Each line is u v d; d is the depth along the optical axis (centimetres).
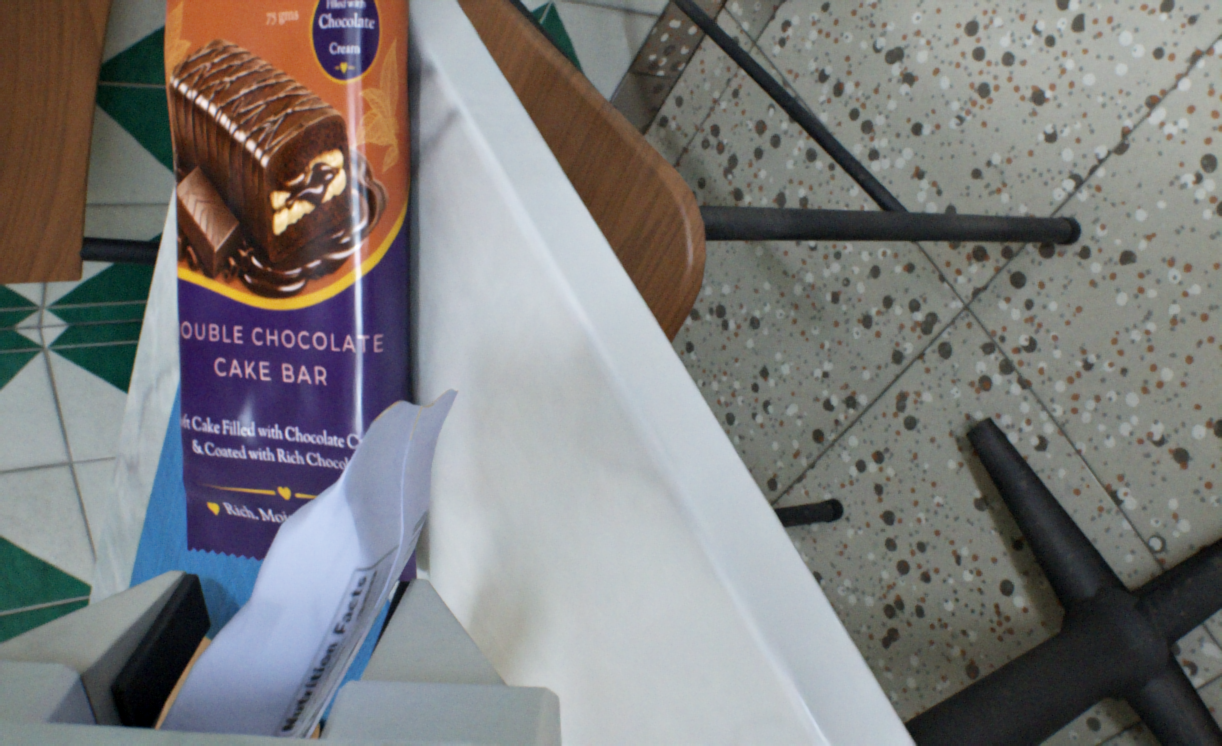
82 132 78.9
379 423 11.1
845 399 108.9
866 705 18.1
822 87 107.4
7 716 10.3
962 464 98.3
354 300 24.9
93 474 97.9
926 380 100.8
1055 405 90.2
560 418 22.1
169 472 46.4
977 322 95.8
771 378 116.8
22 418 97.8
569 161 68.5
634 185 63.7
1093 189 85.5
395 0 24.2
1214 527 79.7
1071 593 85.3
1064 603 85.8
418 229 26.2
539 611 23.4
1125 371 84.8
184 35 25.0
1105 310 85.7
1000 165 92.3
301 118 24.4
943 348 99.0
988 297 94.6
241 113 24.9
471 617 25.9
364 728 10.4
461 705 10.7
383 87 24.3
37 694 10.7
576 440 21.8
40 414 99.1
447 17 26.9
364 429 25.5
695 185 123.5
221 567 41.5
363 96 24.0
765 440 118.4
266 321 25.7
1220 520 79.3
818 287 110.4
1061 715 70.8
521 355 23.1
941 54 95.9
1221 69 76.0
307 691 12.0
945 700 68.3
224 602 41.7
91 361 105.9
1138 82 81.4
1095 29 83.8
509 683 24.8
